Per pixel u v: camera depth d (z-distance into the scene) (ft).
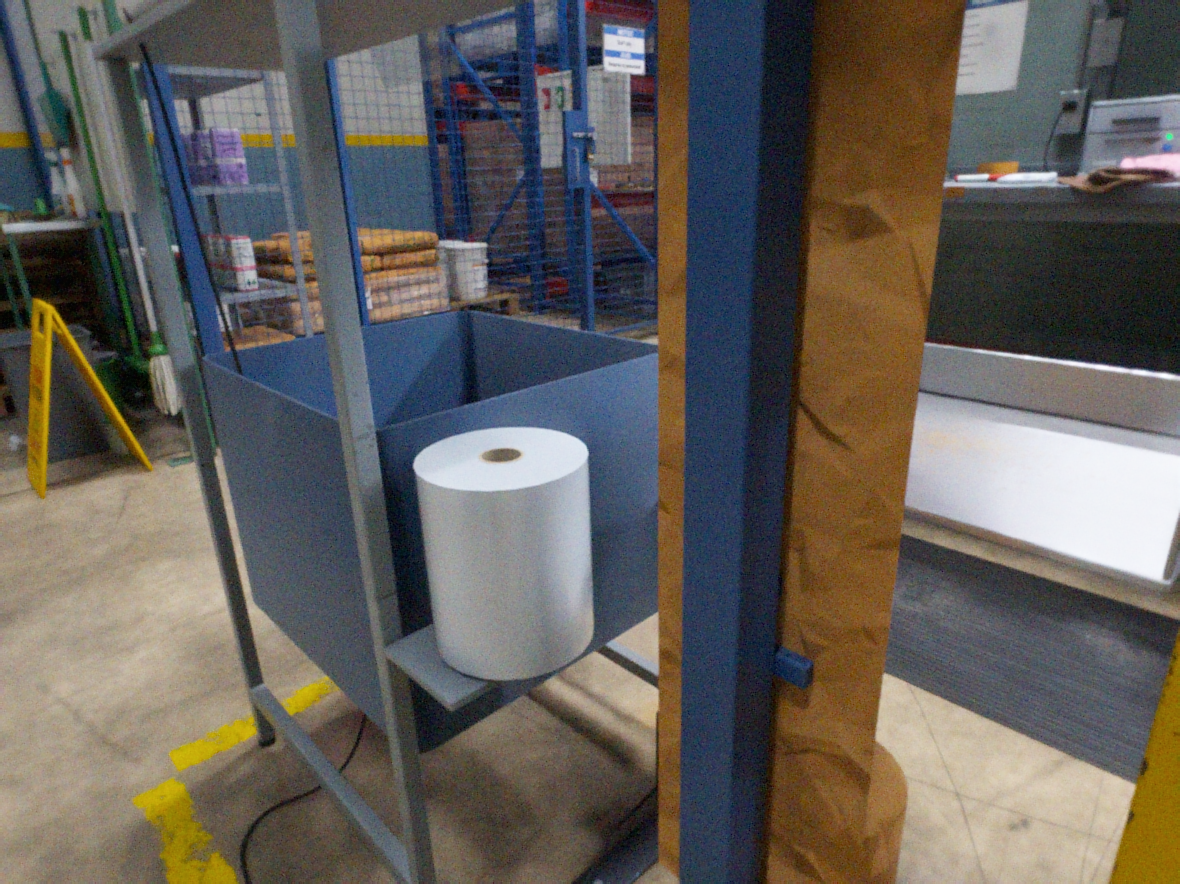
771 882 2.070
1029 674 4.749
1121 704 4.468
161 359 8.907
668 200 1.719
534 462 2.313
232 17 2.465
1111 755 4.086
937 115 1.259
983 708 4.476
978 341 8.490
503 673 2.331
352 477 2.367
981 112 7.875
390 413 4.425
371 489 2.385
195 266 8.720
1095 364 6.725
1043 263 7.818
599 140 14.671
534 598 2.262
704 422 1.548
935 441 2.466
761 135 1.294
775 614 1.740
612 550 3.449
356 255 9.947
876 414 1.480
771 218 1.370
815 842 1.907
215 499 3.856
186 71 8.670
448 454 2.405
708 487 1.587
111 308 11.238
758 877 2.022
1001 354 2.755
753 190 1.325
